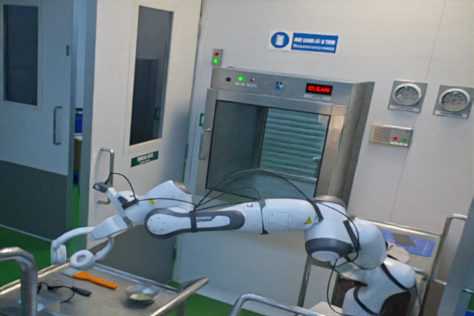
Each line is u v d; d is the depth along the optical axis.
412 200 2.498
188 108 2.913
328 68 2.530
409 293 2.349
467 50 2.240
